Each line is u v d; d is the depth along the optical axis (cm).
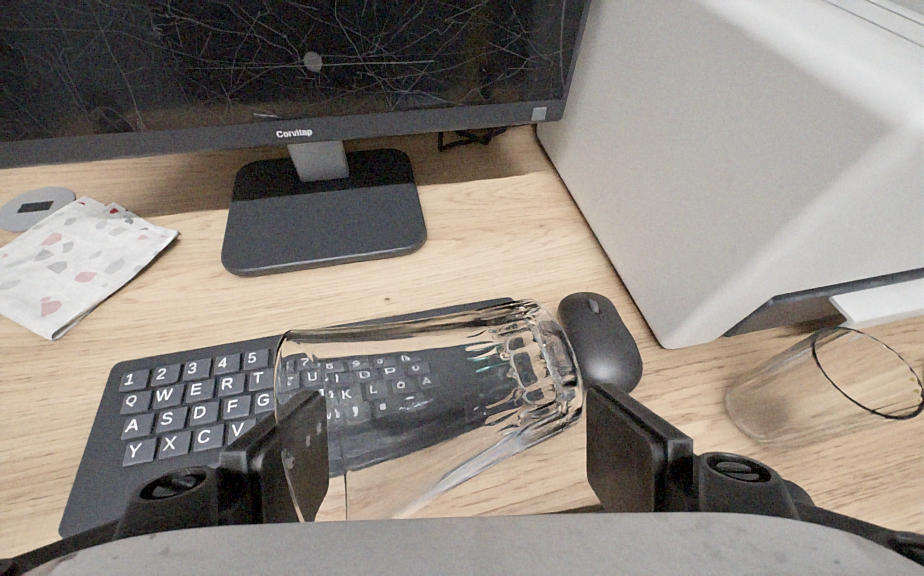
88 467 26.2
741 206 24.2
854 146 18.0
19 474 27.0
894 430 31.8
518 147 53.5
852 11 35.2
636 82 31.7
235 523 6.6
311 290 37.5
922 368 35.5
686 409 32.1
